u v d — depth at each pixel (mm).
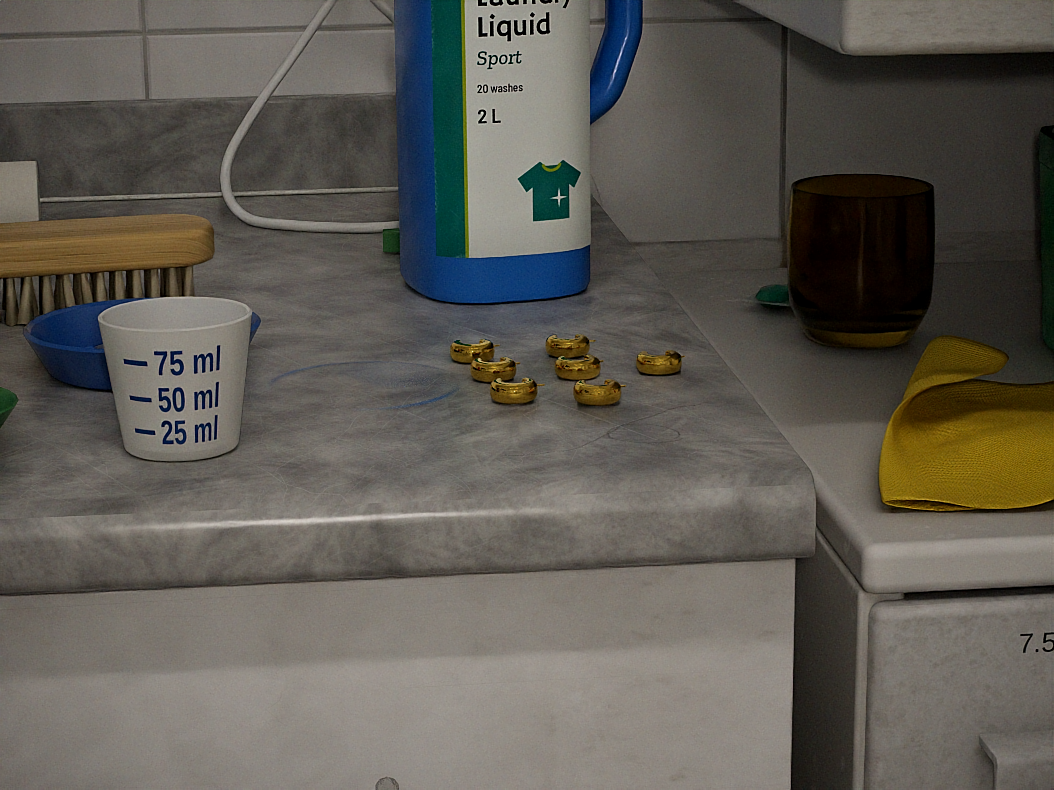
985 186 1545
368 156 1483
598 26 1491
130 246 1138
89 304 1087
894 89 1522
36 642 891
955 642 974
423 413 977
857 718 988
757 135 1520
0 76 1458
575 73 1158
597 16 1489
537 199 1163
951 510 1005
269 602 897
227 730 908
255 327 1041
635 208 1523
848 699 998
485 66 1139
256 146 1474
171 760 909
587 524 879
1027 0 965
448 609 905
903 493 1005
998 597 976
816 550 1048
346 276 1242
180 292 1181
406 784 922
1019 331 1322
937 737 984
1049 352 1274
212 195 1475
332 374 1041
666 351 1041
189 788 912
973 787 991
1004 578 971
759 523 886
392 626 905
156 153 1468
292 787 917
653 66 1501
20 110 1452
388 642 906
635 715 925
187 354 894
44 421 971
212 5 1462
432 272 1173
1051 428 1052
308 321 1142
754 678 927
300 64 1477
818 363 1256
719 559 889
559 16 1145
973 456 1058
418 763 920
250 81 1476
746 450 919
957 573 968
